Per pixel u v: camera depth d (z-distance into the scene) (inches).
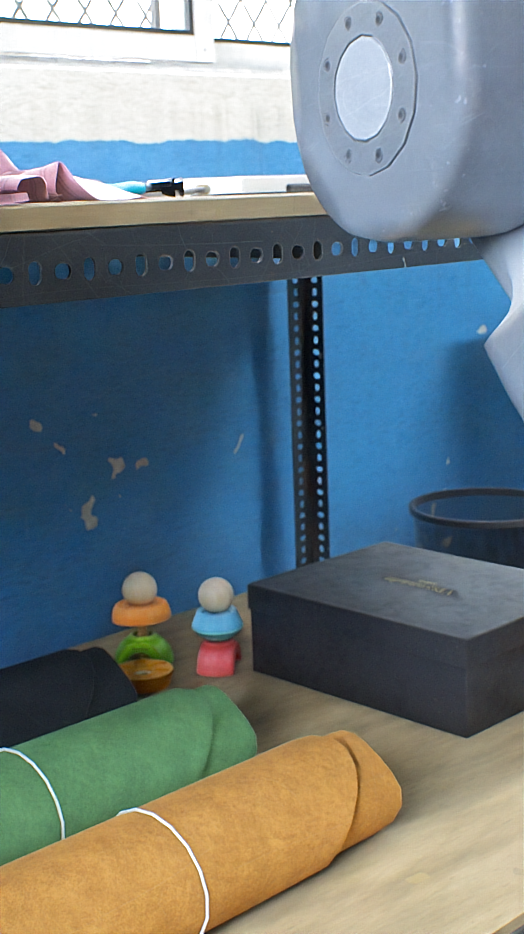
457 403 101.98
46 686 60.08
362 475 95.32
